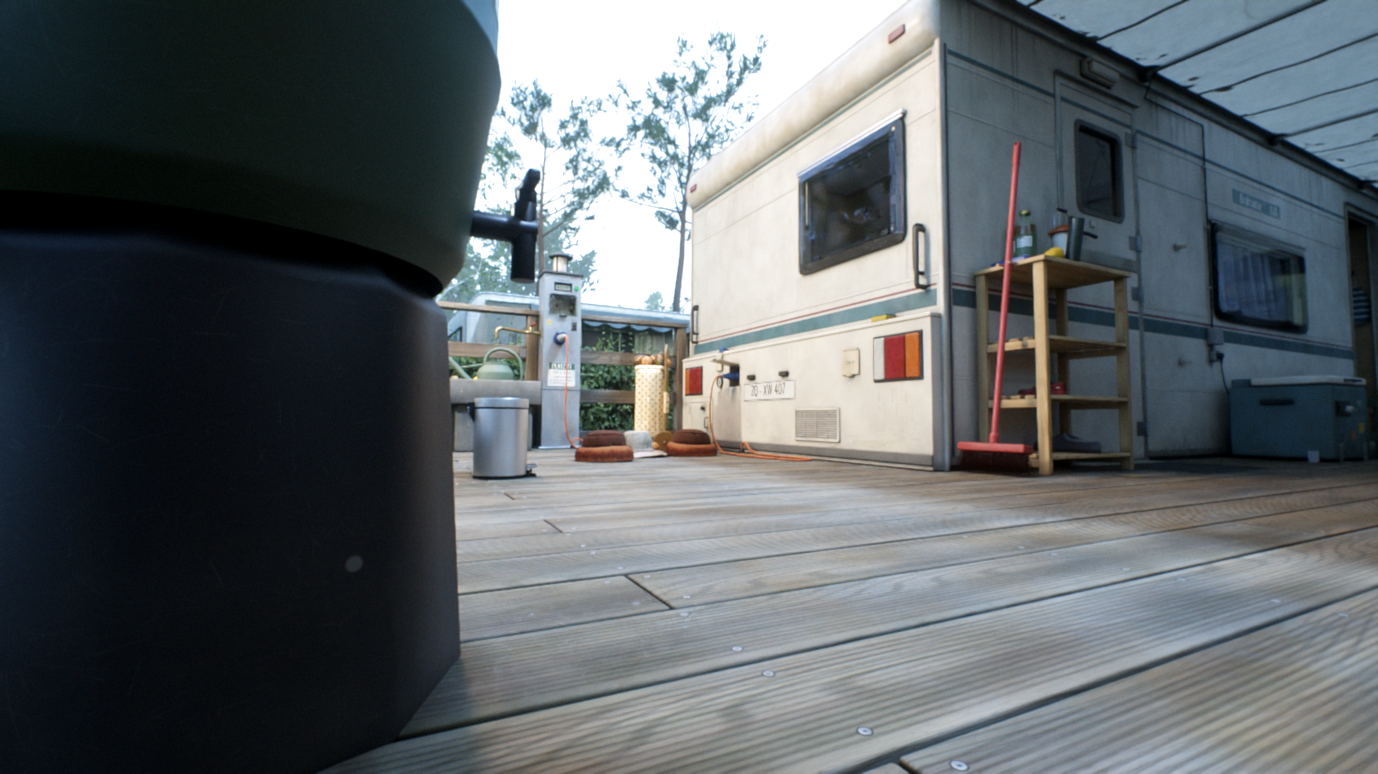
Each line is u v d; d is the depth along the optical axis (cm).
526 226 51.1
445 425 47.1
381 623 35.3
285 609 31.7
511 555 82.9
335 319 35.0
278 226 58.0
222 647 29.6
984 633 53.8
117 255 28.5
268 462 31.8
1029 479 196.0
